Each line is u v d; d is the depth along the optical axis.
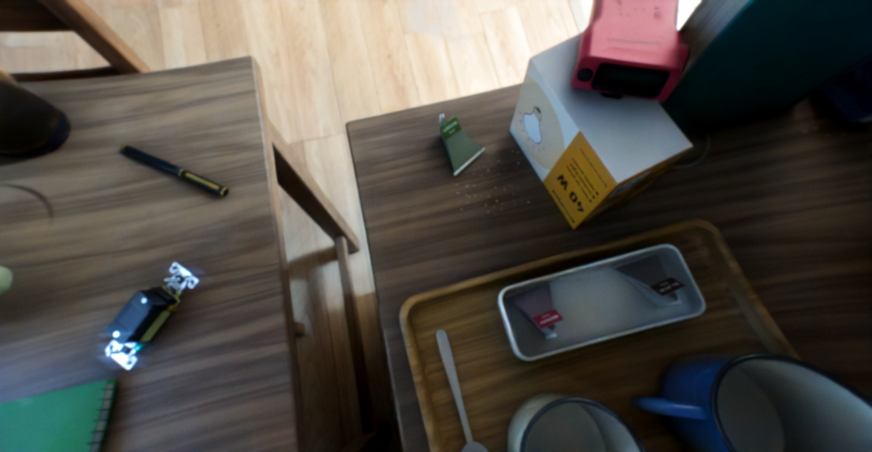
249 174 0.534
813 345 0.407
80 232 0.520
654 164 0.336
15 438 0.451
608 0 0.346
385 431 1.061
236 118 0.557
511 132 0.477
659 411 0.325
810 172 0.452
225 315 0.485
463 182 0.465
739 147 0.463
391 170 0.473
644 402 0.334
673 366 0.383
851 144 0.458
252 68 0.579
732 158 0.460
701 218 0.443
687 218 0.443
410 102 1.416
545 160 0.429
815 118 0.468
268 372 0.465
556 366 0.401
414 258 0.443
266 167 0.537
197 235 0.513
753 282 0.423
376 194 0.465
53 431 0.450
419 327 0.415
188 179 0.526
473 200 0.458
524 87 0.400
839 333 0.410
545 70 0.364
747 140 0.464
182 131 0.554
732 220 0.441
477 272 0.436
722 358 0.337
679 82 0.363
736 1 0.307
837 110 0.469
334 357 1.191
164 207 0.525
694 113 0.427
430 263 0.440
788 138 0.463
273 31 1.517
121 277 0.503
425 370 0.401
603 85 0.334
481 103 0.492
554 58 0.367
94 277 0.504
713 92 0.395
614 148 0.341
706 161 0.460
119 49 0.723
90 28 0.687
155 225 0.519
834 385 0.321
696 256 0.426
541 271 0.421
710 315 0.410
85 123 0.561
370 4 1.534
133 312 0.449
